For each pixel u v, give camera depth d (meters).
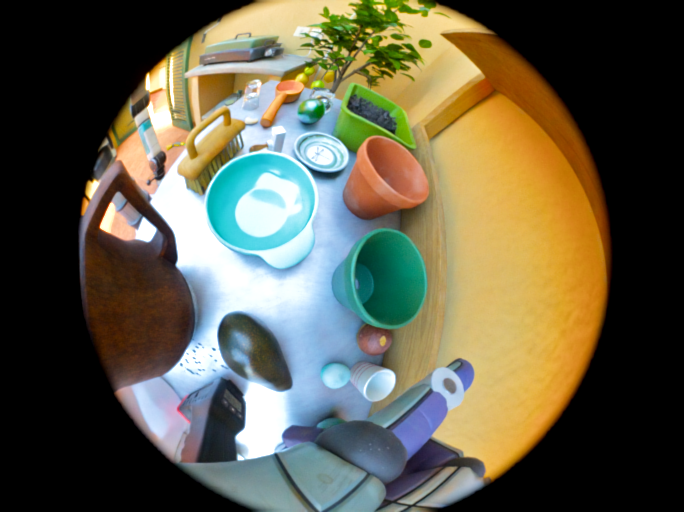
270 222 0.190
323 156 0.254
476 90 0.155
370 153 0.216
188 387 0.100
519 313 0.117
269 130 0.230
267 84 0.252
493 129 0.171
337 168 0.241
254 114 0.222
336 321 0.215
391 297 0.208
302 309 0.200
